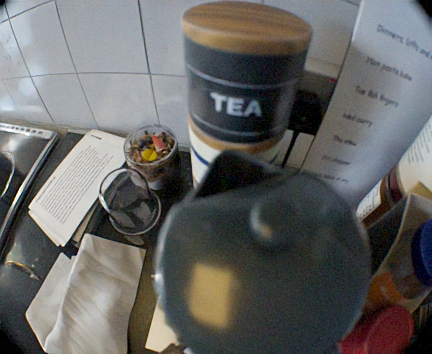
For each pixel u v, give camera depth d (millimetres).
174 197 404
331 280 97
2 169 414
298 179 136
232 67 147
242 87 159
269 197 104
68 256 330
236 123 188
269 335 84
